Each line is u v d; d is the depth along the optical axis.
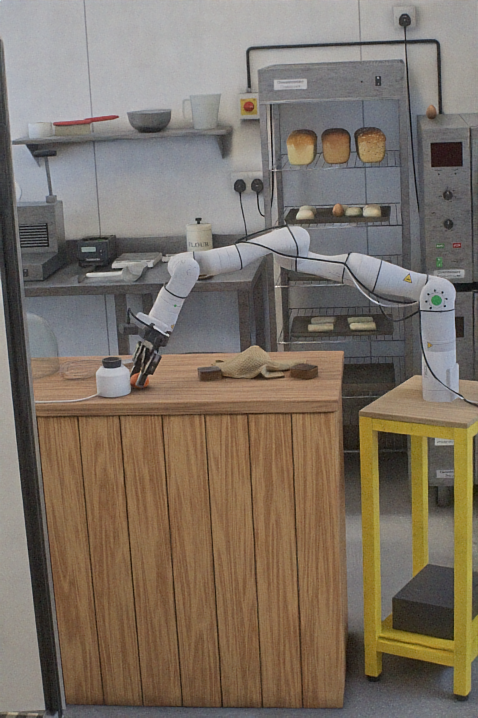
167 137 5.416
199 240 5.265
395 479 5.245
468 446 3.304
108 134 5.263
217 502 3.383
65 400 3.386
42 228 5.282
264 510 3.373
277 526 3.379
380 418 3.414
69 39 5.364
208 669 3.505
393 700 3.514
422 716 3.419
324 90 4.644
